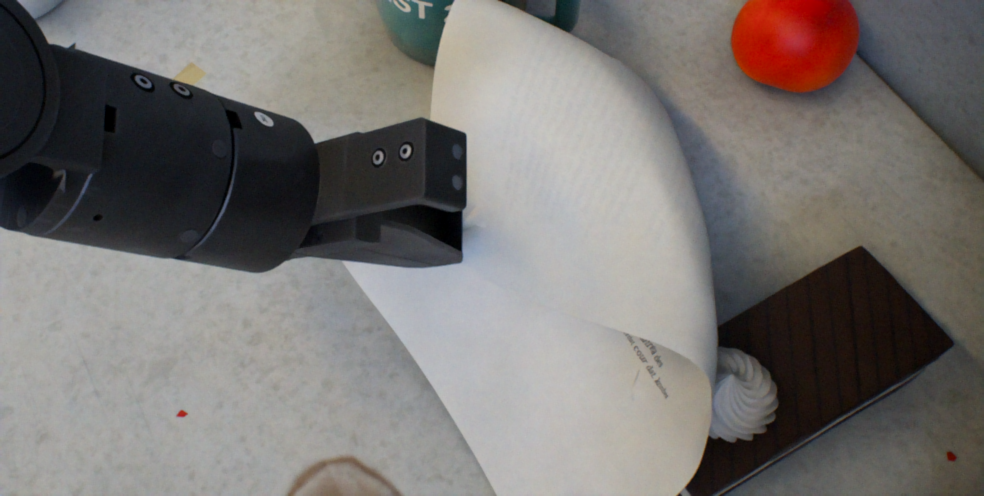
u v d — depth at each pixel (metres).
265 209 0.331
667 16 0.547
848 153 0.497
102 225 0.302
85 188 0.289
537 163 0.420
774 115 0.511
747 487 0.422
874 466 0.423
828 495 0.418
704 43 0.536
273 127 0.341
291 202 0.337
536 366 0.425
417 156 0.315
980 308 0.453
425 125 0.316
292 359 0.465
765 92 0.518
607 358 0.413
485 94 0.434
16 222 0.299
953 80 0.484
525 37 0.435
